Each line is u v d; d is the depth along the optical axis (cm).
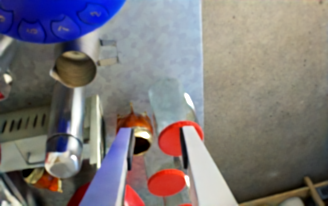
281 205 268.1
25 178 75.8
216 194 11.4
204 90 187.5
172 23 62.9
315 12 162.2
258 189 271.4
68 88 61.4
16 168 68.8
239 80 186.4
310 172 268.7
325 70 191.3
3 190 76.6
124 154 14.8
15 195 83.1
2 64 51.8
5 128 66.6
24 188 86.1
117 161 14.1
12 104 69.8
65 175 50.8
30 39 47.3
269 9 157.8
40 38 47.1
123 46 64.7
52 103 59.8
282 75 188.7
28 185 89.4
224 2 152.1
